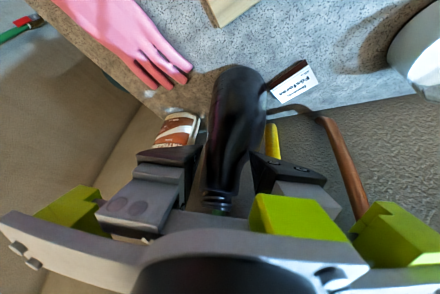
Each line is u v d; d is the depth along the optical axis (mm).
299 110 222
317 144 193
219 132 113
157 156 60
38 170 394
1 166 320
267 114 244
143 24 131
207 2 111
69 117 486
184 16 131
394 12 97
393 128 154
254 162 97
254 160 98
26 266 328
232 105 127
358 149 163
